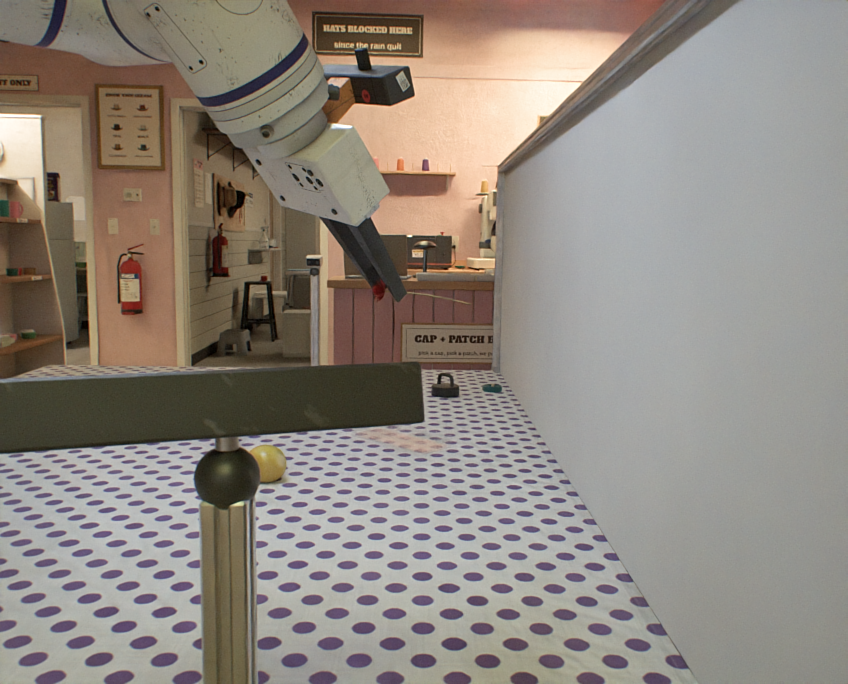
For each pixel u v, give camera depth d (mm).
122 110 5400
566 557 891
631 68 866
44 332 4486
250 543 331
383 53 5443
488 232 5404
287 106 581
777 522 503
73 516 995
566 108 1143
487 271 3929
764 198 528
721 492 595
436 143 5549
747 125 557
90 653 668
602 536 957
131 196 5467
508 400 1787
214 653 324
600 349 993
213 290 7293
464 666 657
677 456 696
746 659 547
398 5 5411
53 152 8878
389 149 5538
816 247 459
